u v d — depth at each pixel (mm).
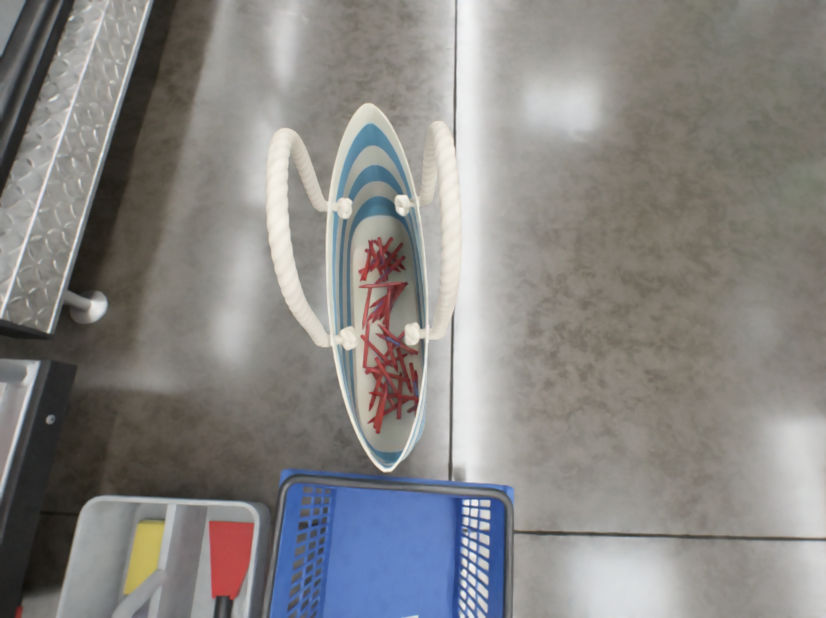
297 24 1057
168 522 618
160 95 982
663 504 755
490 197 928
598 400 806
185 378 795
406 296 854
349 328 500
